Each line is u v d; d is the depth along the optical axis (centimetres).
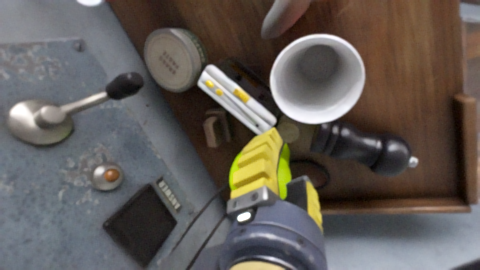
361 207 33.2
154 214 19.7
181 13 30.1
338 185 34.9
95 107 18.0
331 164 33.4
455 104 23.1
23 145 13.6
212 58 31.8
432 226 37.9
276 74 19.2
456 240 34.5
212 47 31.0
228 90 24.3
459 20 20.5
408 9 21.3
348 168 32.6
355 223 44.6
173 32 27.7
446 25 20.9
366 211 32.5
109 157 18.0
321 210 36.0
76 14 29.3
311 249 8.1
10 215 12.5
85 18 30.3
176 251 34.8
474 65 87.6
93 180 16.1
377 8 22.2
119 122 19.5
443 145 26.3
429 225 38.3
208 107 36.7
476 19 70.3
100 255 15.9
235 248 8.7
